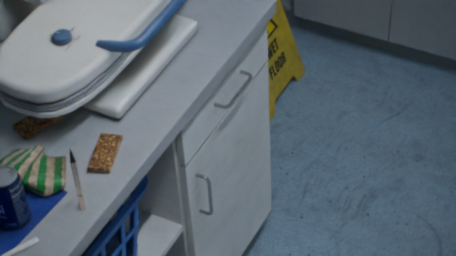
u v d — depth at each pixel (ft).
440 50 10.940
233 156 8.114
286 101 11.051
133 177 6.429
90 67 6.422
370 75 11.306
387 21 11.033
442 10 10.579
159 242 7.647
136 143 6.632
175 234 7.698
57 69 6.405
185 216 7.724
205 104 7.282
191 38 7.429
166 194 7.592
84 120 6.822
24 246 5.993
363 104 10.955
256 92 8.144
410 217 9.729
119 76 6.944
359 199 9.933
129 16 6.784
